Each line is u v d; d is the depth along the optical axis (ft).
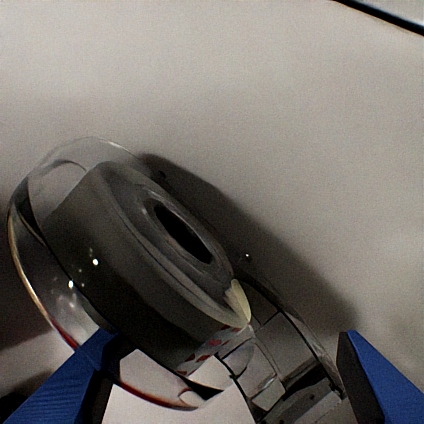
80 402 0.335
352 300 0.579
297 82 0.522
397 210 0.554
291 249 0.565
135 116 0.531
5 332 0.591
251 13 0.507
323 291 0.577
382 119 0.531
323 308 0.582
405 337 0.590
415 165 0.542
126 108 0.529
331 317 0.585
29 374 0.604
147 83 0.523
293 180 0.547
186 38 0.513
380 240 0.562
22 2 0.505
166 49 0.515
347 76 0.521
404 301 0.580
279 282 0.575
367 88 0.524
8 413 0.562
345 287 0.576
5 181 0.548
